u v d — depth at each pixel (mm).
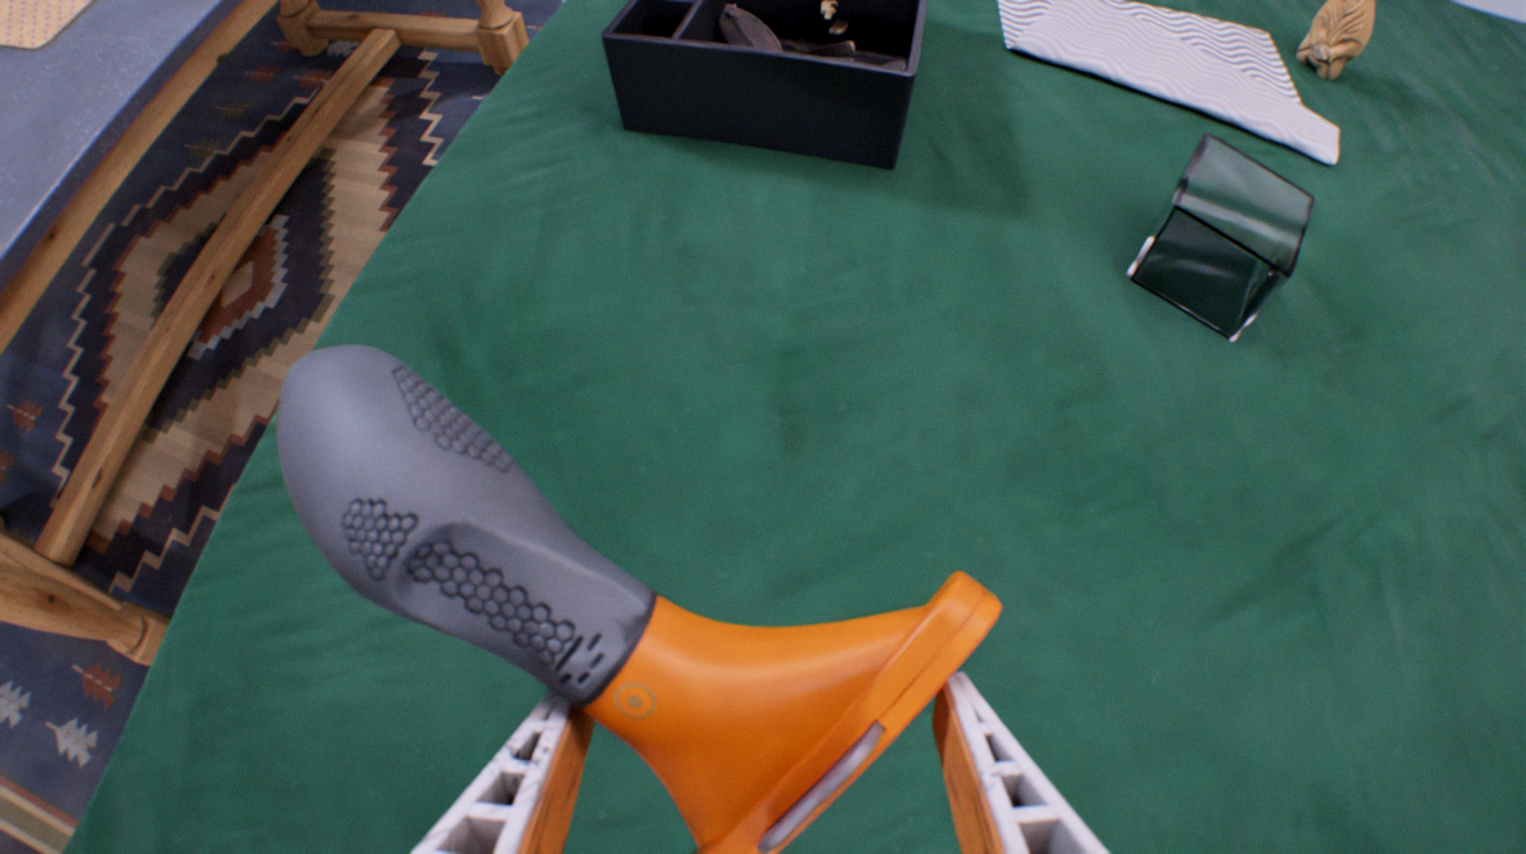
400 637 389
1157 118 541
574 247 490
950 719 146
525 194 509
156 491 1371
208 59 960
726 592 400
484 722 371
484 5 1615
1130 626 387
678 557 408
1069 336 460
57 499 1360
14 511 1347
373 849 341
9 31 847
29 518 1340
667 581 402
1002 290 474
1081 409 440
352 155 1726
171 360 1394
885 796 356
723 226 495
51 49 828
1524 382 445
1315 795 340
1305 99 561
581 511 418
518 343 462
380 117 1777
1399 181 525
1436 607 380
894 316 466
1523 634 369
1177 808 345
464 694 377
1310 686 367
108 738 1156
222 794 348
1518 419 432
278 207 1668
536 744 139
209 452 1407
